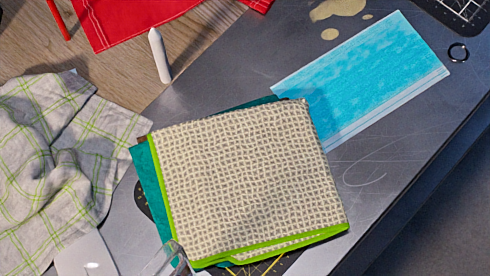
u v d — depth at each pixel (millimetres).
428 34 941
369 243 1305
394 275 1711
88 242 842
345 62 929
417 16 949
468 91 915
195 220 846
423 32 942
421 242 1734
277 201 846
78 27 954
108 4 959
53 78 899
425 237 1738
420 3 952
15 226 870
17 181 848
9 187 853
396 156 890
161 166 872
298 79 923
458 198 1766
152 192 872
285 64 931
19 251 861
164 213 864
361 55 931
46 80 902
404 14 950
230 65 933
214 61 935
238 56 936
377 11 953
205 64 934
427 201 1765
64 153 871
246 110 881
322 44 939
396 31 942
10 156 864
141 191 881
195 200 852
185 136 874
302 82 922
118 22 950
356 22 948
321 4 957
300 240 836
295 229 836
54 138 893
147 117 913
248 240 833
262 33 946
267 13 955
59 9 963
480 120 1373
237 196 849
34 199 843
